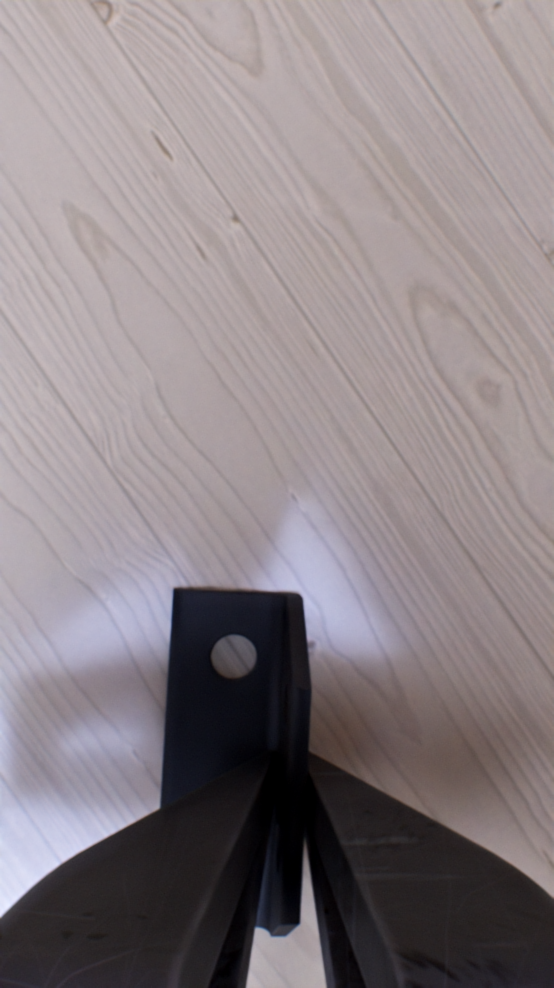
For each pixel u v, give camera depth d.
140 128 0.144
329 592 0.142
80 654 0.138
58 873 0.078
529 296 0.149
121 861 0.082
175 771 0.135
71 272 0.141
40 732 0.137
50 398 0.140
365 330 0.145
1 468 0.138
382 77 0.148
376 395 0.145
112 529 0.140
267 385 0.143
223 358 0.143
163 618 0.140
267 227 0.145
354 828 0.094
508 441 0.147
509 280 0.148
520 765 0.144
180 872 0.080
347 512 0.143
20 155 0.141
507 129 0.150
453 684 0.144
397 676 0.143
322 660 0.142
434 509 0.145
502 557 0.146
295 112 0.146
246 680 0.137
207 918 0.073
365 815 0.098
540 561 0.146
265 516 0.142
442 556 0.145
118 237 0.142
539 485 0.147
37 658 0.137
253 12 0.147
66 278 0.141
